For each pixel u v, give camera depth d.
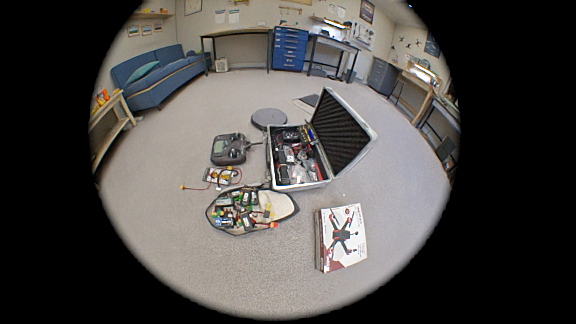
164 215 0.274
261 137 0.680
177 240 0.218
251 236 0.309
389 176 0.486
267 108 0.867
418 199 0.295
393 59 1.458
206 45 1.632
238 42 1.723
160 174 0.411
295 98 1.097
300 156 0.542
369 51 1.755
